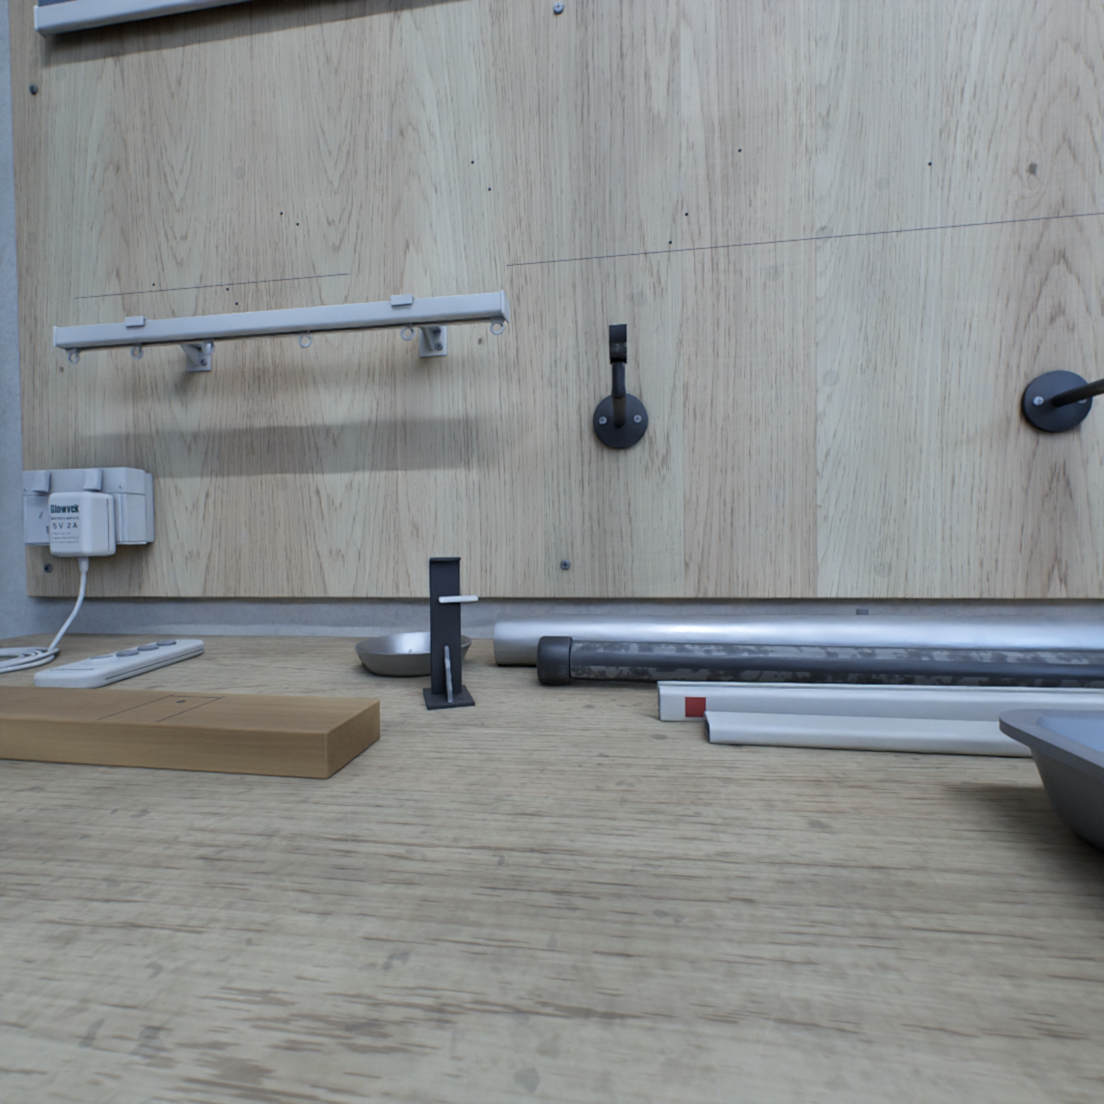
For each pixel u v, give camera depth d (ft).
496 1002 0.351
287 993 0.360
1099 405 1.395
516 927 0.419
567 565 1.591
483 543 1.634
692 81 1.522
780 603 1.576
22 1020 0.342
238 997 0.357
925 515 1.459
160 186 1.764
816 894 0.453
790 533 1.509
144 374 1.786
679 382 1.543
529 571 1.616
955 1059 0.308
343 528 1.697
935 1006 0.343
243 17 1.711
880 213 1.459
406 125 1.642
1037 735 0.522
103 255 1.799
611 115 1.555
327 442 1.699
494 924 0.422
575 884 0.470
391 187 1.653
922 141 1.441
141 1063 0.312
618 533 1.576
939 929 0.411
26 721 0.755
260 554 1.739
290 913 0.438
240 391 1.738
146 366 1.784
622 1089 0.294
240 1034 0.330
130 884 0.478
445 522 1.650
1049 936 0.402
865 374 1.473
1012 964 0.376
